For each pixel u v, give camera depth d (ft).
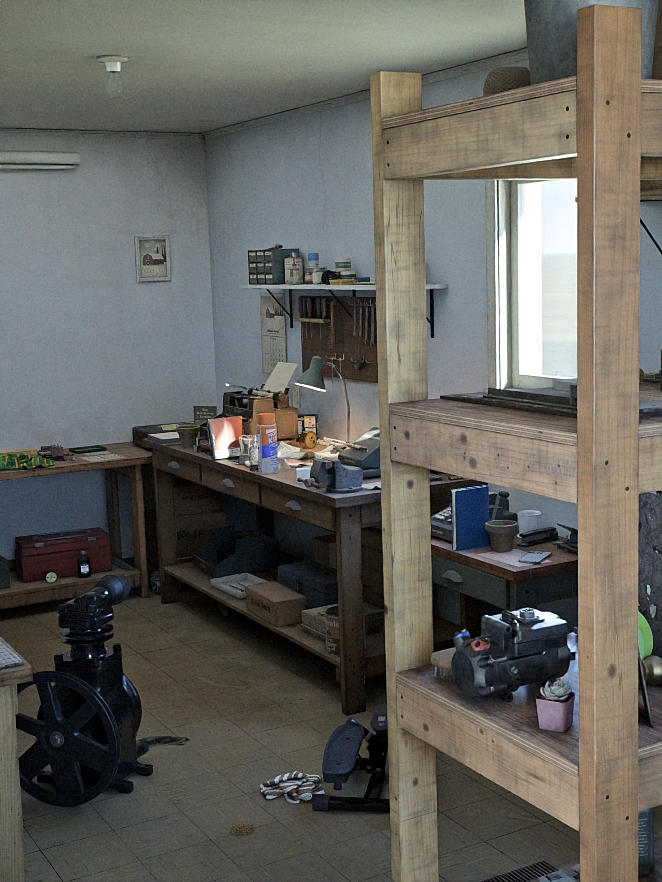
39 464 20.014
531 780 6.585
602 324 5.820
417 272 7.460
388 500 7.580
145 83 16.110
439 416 6.999
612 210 5.771
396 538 7.601
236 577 19.477
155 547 21.757
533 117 6.027
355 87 17.106
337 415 19.221
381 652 15.755
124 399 22.329
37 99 17.341
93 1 11.060
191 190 22.521
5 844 10.134
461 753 7.152
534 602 13.418
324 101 18.381
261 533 20.668
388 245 7.337
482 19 12.487
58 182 21.300
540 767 6.504
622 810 6.241
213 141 22.200
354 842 12.071
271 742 14.626
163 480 20.435
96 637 13.421
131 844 12.191
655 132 6.011
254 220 21.075
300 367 20.142
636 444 6.013
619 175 5.768
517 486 6.430
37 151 20.900
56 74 15.153
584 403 5.907
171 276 22.514
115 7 11.341
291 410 18.783
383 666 15.727
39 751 13.096
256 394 19.211
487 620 7.204
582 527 6.011
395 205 7.330
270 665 17.400
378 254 7.396
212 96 17.557
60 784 13.065
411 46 13.933
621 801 6.230
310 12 11.837
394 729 7.798
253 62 14.683
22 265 21.151
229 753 14.343
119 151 21.773
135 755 13.863
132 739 13.783
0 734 10.007
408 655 7.746
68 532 21.210
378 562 17.063
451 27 12.862
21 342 21.289
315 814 12.702
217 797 13.182
